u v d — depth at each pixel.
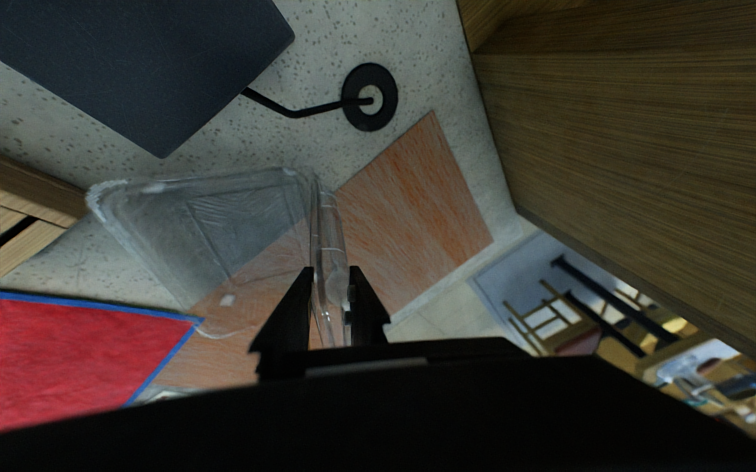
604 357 3.358
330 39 0.200
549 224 0.334
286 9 0.184
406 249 0.360
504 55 0.207
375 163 0.268
